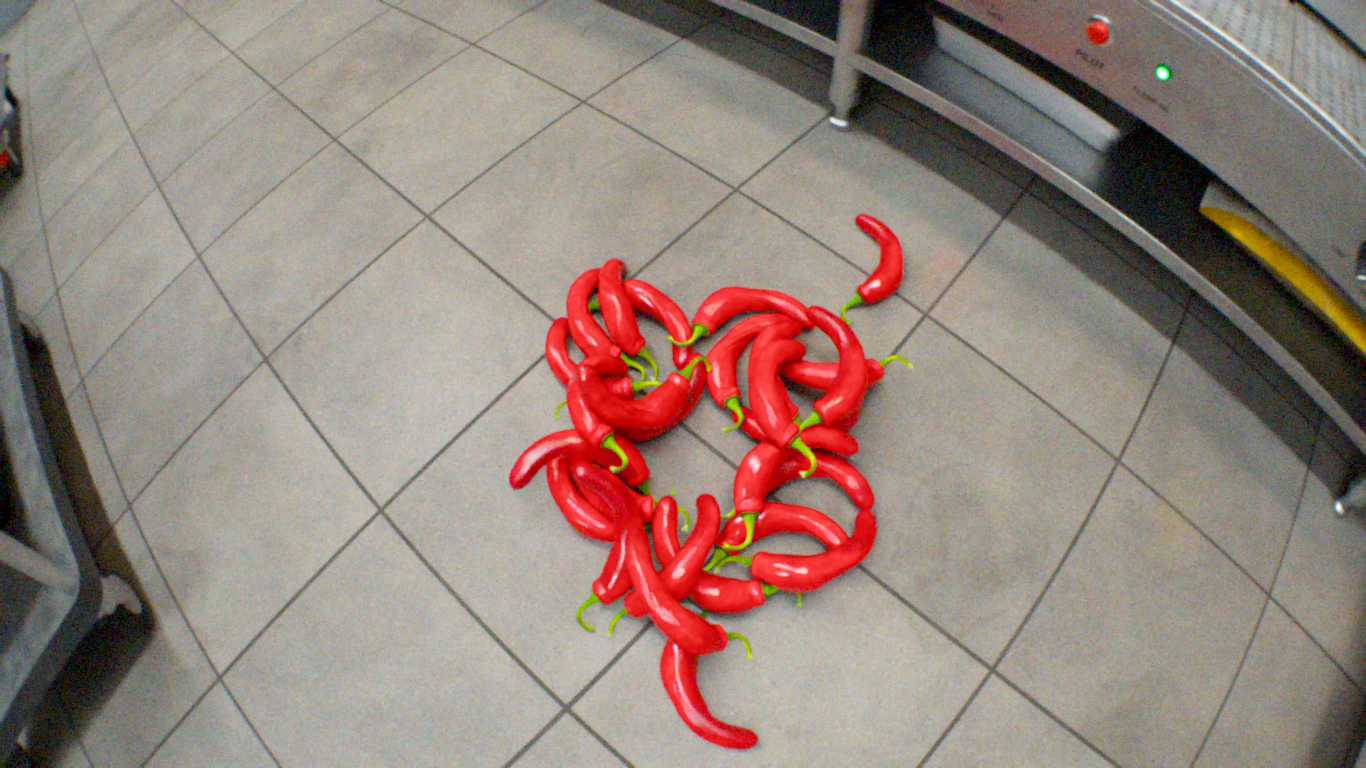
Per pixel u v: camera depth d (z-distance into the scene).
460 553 0.745
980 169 0.987
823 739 0.646
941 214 0.944
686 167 0.991
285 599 0.717
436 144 1.041
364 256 0.942
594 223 0.948
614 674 0.684
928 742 0.637
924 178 0.976
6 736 0.444
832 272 0.900
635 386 0.808
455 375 0.847
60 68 1.476
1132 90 0.587
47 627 0.513
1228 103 0.504
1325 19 0.730
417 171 1.015
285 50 1.237
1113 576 0.703
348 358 0.864
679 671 0.654
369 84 1.137
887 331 0.858
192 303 0.924
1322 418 0.775
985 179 0.977
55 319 0.937
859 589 0.717
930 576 0.719
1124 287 0.885
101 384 0.864
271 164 1.056
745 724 0.657
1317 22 0.530
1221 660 0.639
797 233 0.930
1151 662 0.651
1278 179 0.507
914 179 0.975
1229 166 0.549
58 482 0.609
